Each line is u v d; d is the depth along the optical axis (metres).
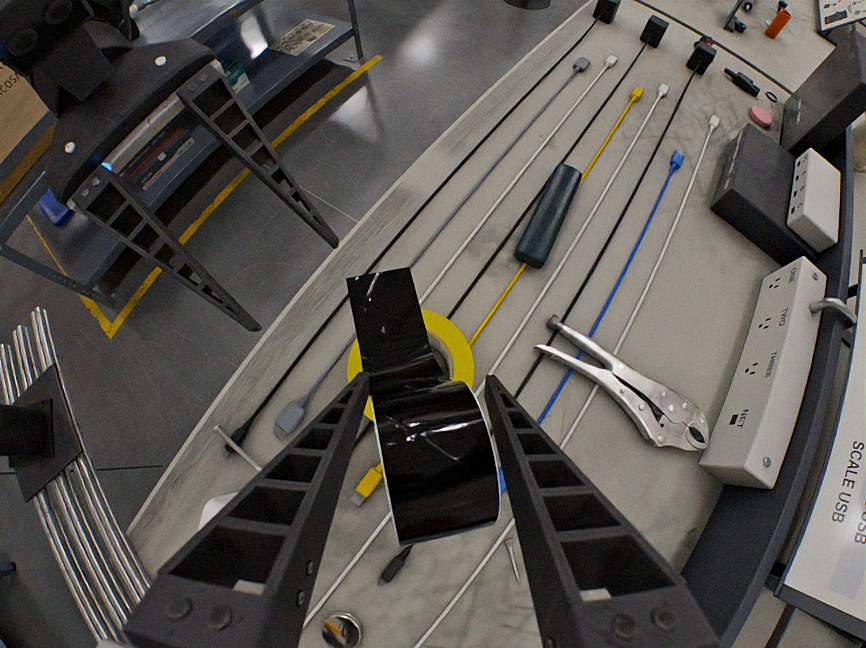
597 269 0.429
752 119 0.524
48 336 0.398
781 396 0.305
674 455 0.366
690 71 0.555
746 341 0.398
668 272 0.429
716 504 0.345
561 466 0.093
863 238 0.455
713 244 0.442
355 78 1.679
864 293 0.308
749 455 0.291
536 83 0.519
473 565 0.339
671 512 0.348
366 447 0.374
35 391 0.358
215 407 0.384
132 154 0.152
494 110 0.503
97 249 1.195
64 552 0.309
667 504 0.350
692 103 0.526
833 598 0.191
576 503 0.080
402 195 0.458
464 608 0.325
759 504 0.286
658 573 0.056
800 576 0.222
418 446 0.130
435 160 0.474
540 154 0.479
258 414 0.382
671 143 0.494
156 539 0.338
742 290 0.423
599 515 0.075
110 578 0.313
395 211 0.451
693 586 0.296
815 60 0.619
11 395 0.361
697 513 0.346
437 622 0.318
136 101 0.137
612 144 0.488
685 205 0.459
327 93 1.649
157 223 0.151
